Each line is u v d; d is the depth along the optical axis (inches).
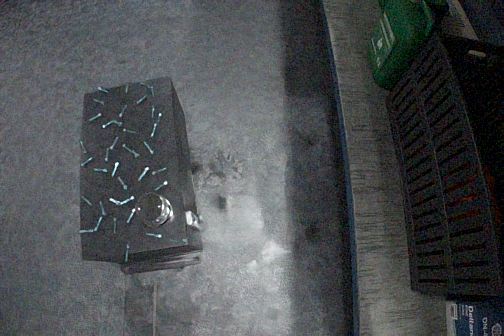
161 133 29.67
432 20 23.97
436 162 23.02
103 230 25.98
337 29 37.16
